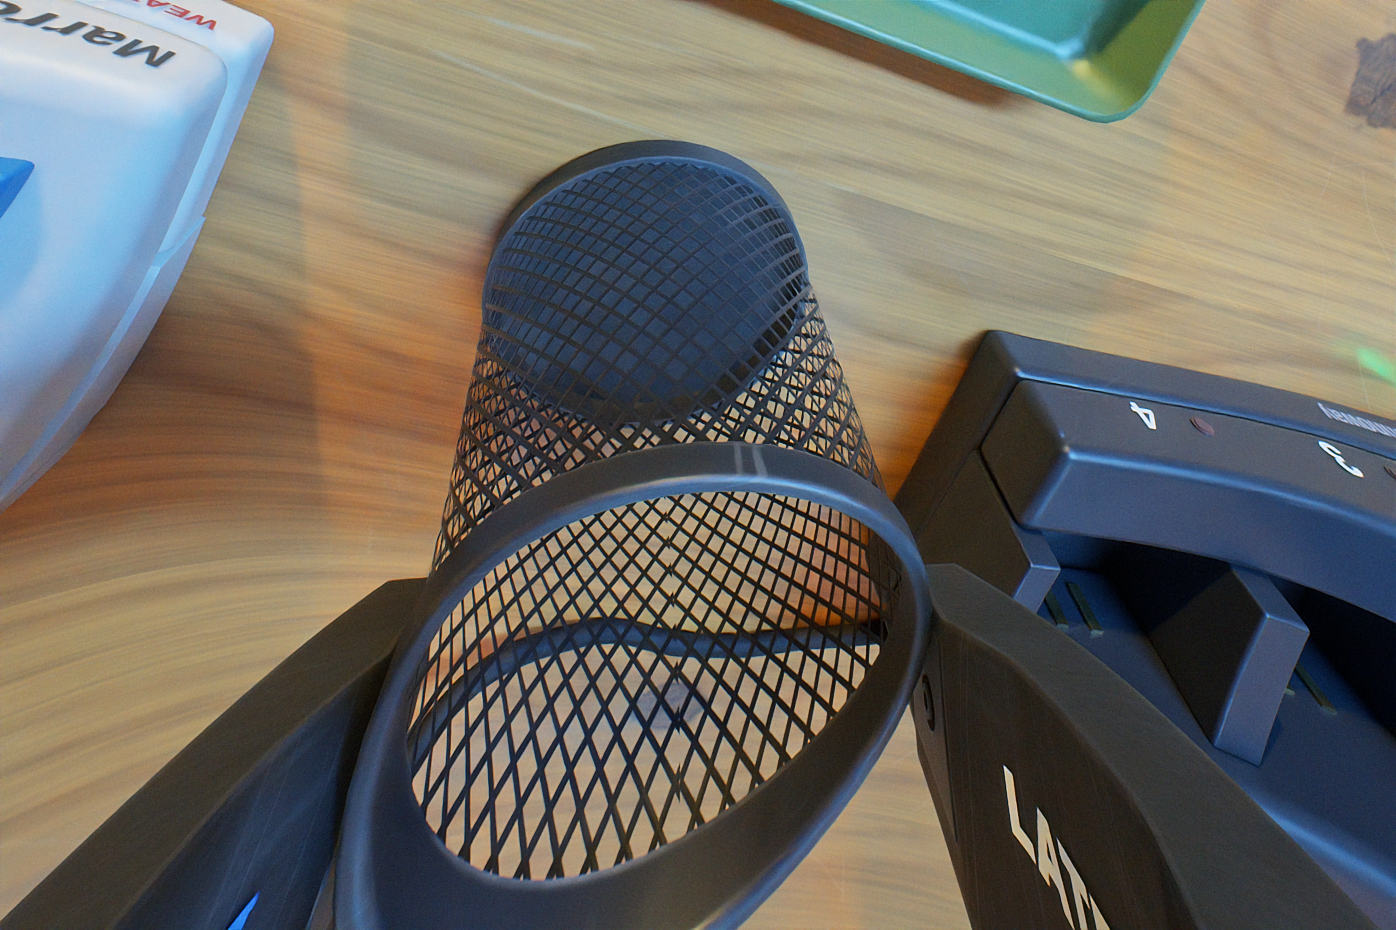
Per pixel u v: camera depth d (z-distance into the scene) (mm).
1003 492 208
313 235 187
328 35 173
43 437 168
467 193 192
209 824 101
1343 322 271
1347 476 236
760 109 200
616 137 195
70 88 124
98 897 98
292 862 109
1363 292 268
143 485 199
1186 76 223
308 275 190
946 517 224
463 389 209
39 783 216
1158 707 221
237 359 193
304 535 213
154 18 147
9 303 133
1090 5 206
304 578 217
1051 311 241
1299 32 227
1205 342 260
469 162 189
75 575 202
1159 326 253
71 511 197
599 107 191
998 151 219
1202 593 226
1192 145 232
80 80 125
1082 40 207
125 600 207
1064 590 239
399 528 219
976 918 116
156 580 207
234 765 105
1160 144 229
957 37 192
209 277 185
